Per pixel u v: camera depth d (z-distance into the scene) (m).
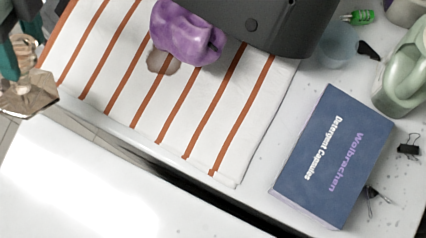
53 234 0.783
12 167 0.805
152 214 0.787
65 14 0.852
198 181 0.841
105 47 0.840
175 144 0.804
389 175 0.791
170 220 0.785
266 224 1.207
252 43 0.703
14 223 0.787
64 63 0.835
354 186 0.704
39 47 1.723
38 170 0.803
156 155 0.806
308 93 0.820
